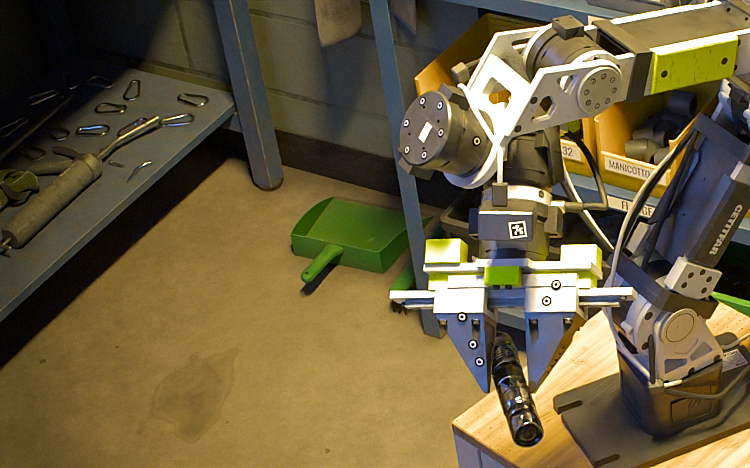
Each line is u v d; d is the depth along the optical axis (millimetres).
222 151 3599
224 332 3098
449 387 2925
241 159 3566
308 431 2863
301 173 3502
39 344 3114
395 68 2646
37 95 3455
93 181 3176
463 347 1273
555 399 1601
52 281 3272
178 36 3449
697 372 1521
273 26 3277
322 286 3186
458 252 1278
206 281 3229
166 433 2885
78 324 3154
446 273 1290
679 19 1342
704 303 1470
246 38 3224
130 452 2853
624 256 1474
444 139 1218
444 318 1275
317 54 3263
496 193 1205
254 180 3458
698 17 1349
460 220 2903
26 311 3200
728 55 1321
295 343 3056
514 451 1562
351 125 3345
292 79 3349
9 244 3014
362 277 3198
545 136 1281
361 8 3119
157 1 3413
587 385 1613
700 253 1435
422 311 3008
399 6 3033
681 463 1531
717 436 1547
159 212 3433
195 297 3191
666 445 1538
